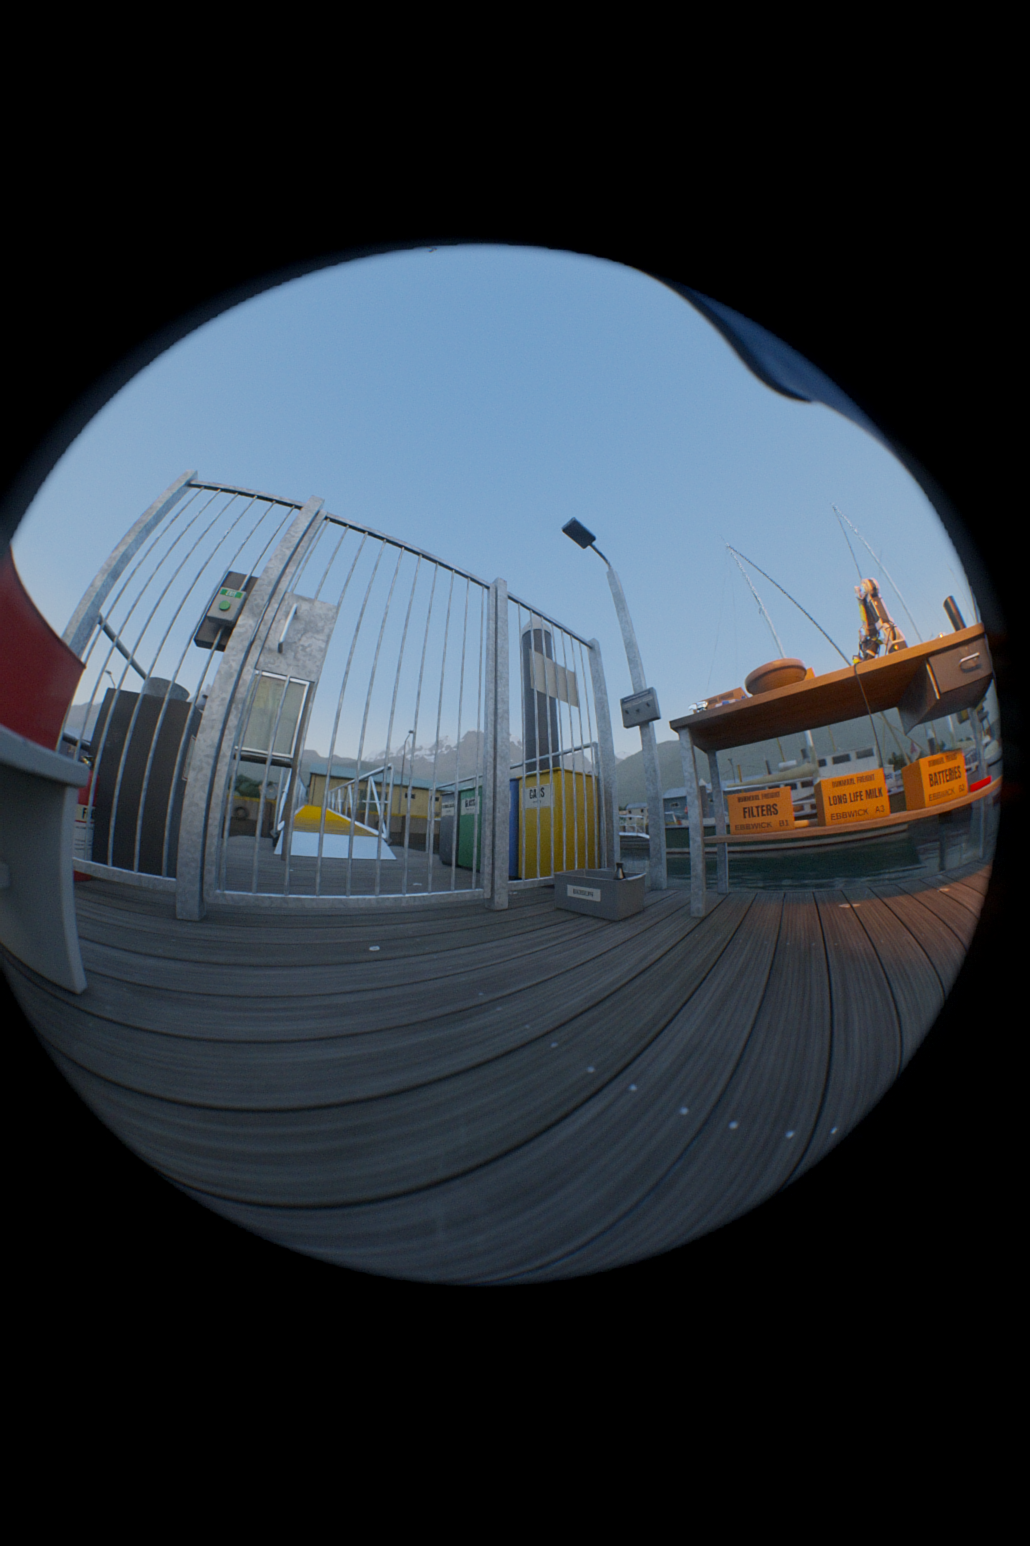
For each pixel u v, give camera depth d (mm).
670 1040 304
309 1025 340
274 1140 110
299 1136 129
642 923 937
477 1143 165
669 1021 361
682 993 433
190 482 664
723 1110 133
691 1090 188
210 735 734
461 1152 151
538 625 3521
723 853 1231
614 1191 78
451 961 684
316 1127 150
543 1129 184
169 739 884
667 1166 89
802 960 382
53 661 142
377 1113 195
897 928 236
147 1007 204
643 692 1732
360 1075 256
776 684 797
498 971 632
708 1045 263
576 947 772
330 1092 212
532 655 1775
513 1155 147
